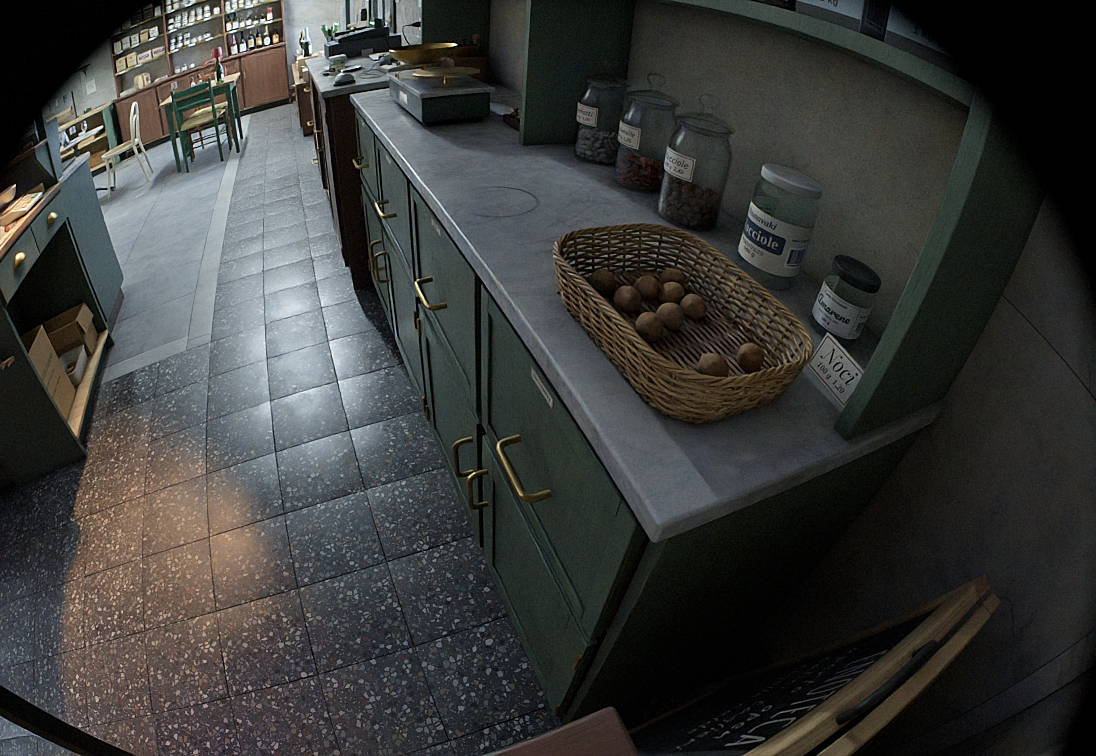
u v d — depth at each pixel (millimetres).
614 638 683
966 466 553
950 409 560
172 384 1811
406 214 1078
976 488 542
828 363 545
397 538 1455
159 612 1254
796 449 490
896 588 726
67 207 1457
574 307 566
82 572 1292
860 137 516
